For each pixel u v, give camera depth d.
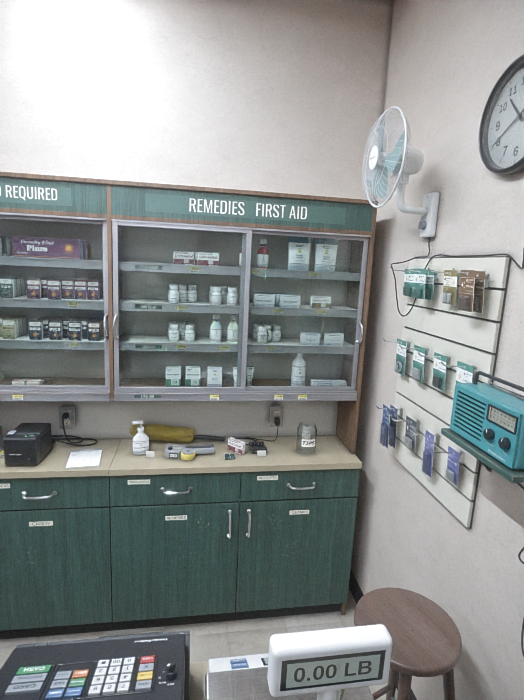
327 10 2.075
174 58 2.009
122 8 1.938
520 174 1.261
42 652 0.845
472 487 1.421
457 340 1.519
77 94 1.972
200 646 2.093
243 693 0.819
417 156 1.623
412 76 1.910
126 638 0.928
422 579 1.749
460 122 1.554
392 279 2.071
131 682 0.761
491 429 1.142
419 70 1.850
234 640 2.137
